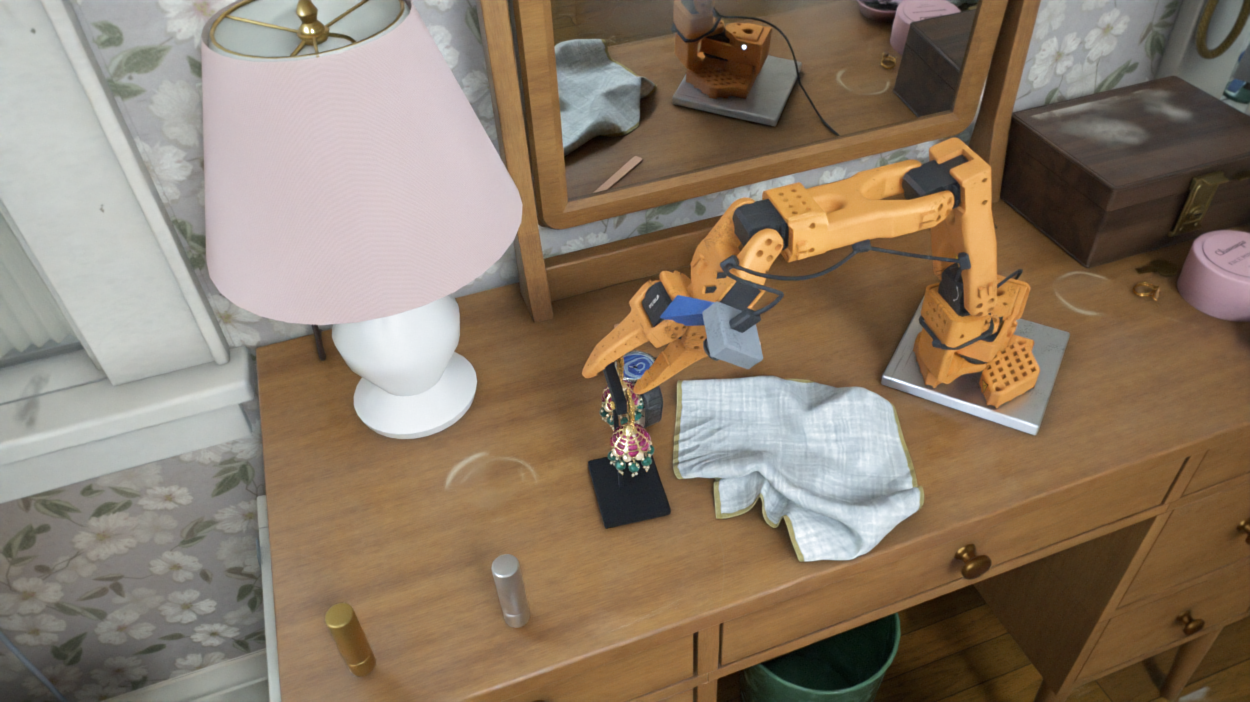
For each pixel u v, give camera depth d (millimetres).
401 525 754
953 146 669
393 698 642
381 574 719
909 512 716
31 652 1140
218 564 1155
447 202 645
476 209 667
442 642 673
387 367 766
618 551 726
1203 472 862
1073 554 1027
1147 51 1151
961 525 733
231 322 942
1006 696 1382
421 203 630
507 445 815
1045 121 1002
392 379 779
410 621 687
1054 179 976
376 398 833
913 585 801
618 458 695
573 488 775
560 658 660
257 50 684
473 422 838
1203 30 1104
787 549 721
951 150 667
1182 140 960
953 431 805
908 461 780
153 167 816
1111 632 1058
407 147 615
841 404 797
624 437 683
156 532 1086
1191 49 1148
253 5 656
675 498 763
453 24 828
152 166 815
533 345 913
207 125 621
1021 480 761
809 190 665
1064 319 908
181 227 860
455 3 817
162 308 885
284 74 571
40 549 1043
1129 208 925
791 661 1435
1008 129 1017
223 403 923
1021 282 823
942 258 680
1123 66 1153
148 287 866
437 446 818
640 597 694
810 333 909
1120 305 920
